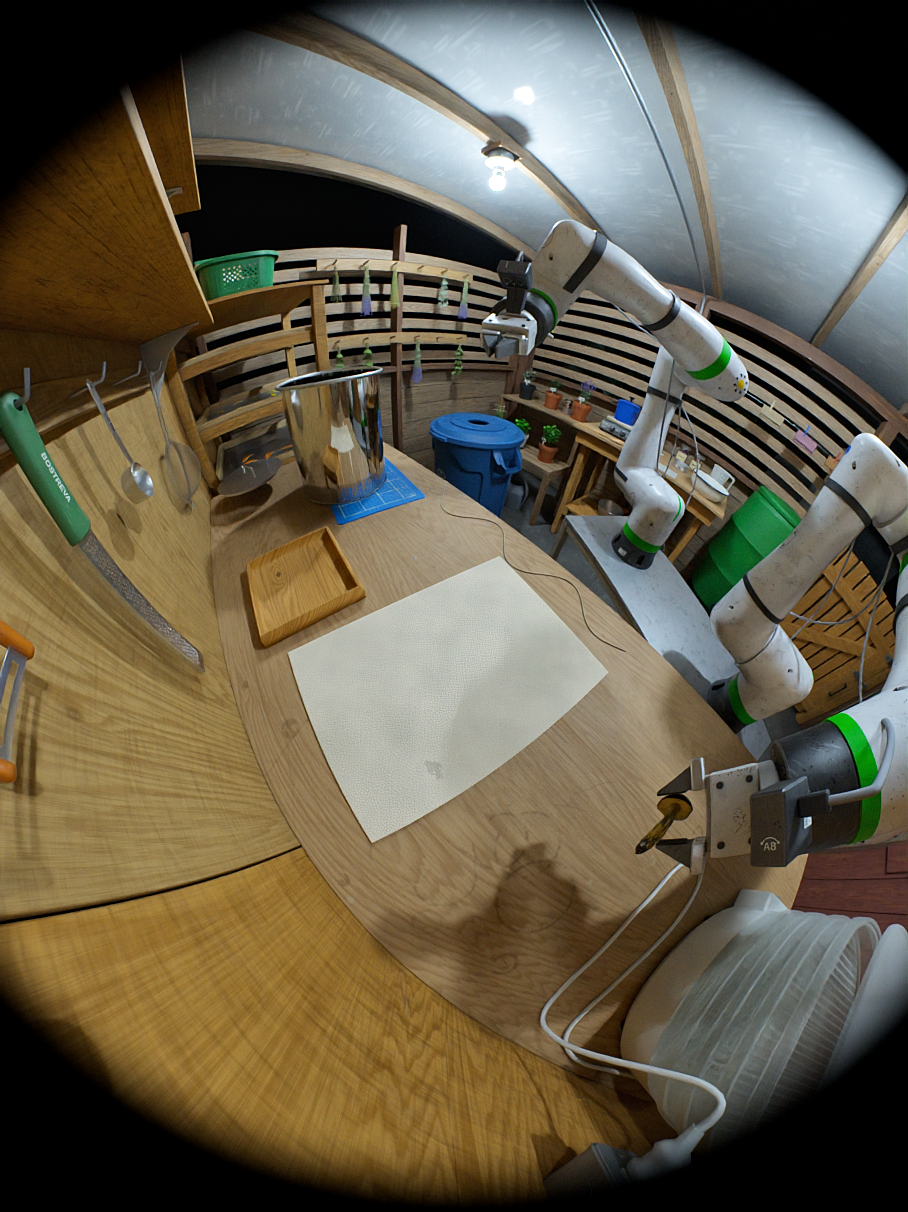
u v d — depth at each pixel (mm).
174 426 369
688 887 166
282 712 310
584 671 388
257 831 164
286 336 477
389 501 610
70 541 61
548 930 162
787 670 280
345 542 518
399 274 856
